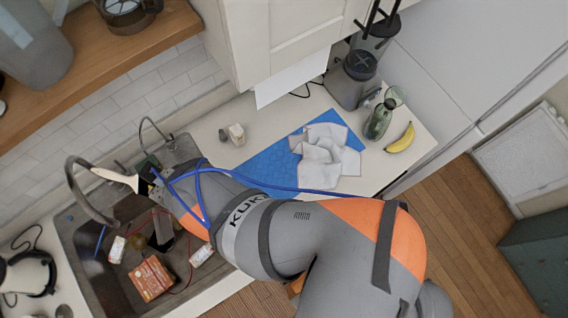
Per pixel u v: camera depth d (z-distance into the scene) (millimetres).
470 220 1878
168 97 920
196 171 546
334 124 1095
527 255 1526
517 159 1592
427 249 1811
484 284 1719
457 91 911
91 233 1027
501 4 611
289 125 1095
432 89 1010
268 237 411
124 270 1076
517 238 1643
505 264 1763
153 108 917
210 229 466
